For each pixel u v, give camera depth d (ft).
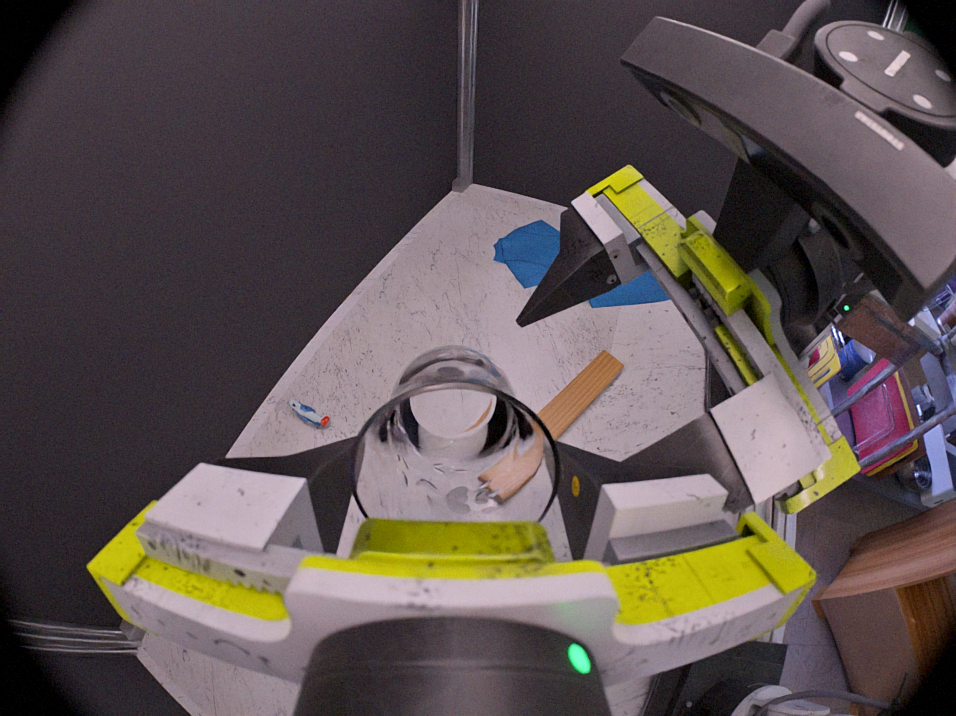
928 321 1.827
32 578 0.365
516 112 2.083
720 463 0.336
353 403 1.505
